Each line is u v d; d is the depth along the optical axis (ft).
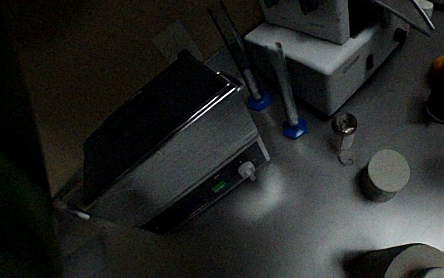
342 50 0.852
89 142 1.104
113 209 0.862
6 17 0.802
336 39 0.856
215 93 0.758
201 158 0.899
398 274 0.305
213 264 0.998
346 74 0.908
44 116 1.299
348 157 0.952
